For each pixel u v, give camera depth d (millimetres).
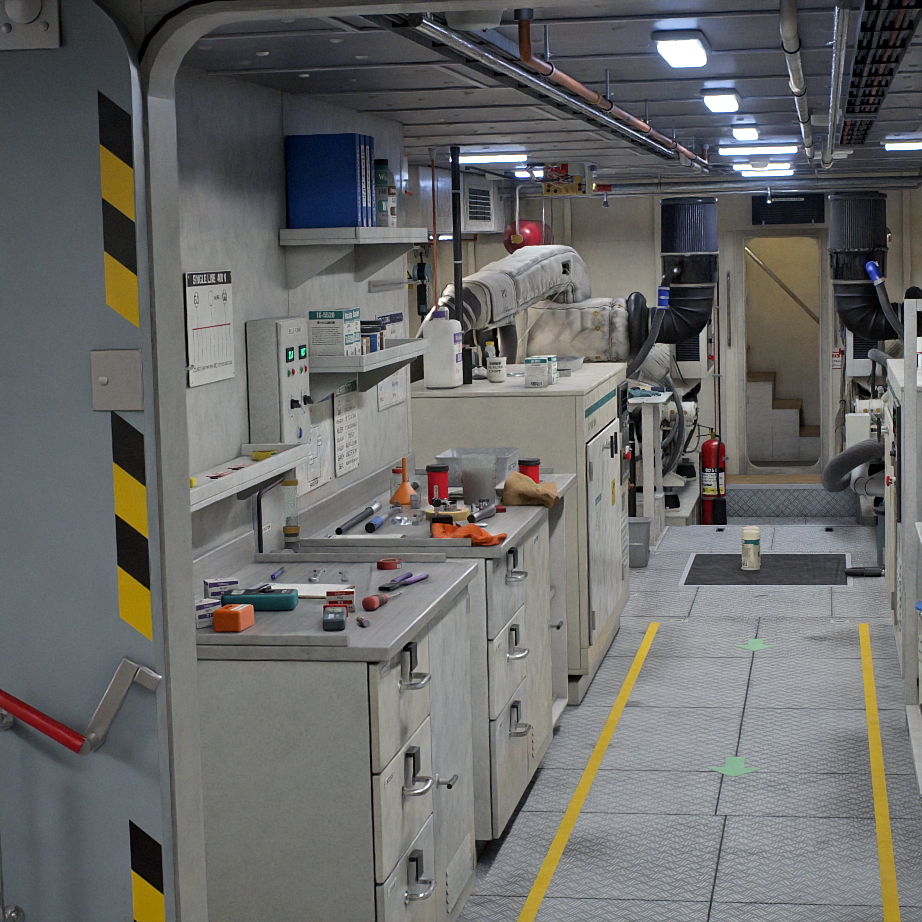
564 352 12124
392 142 6962
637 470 12232
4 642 2408
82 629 2390
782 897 5263
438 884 4670
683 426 12113
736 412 14639
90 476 2368
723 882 5400
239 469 4789
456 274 8818
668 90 5894
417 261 14911
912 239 14302
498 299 11386
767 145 9374
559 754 6800
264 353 5171
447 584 4759
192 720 2505
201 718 4122
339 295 6187
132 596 2374
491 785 5546
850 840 5743
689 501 12769
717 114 7031
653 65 5030
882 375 12522
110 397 2347
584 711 7412
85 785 2410
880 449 11199
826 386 14506
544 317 12102
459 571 4943
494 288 11369
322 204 5540
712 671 8038
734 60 4940
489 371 7848
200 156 4814
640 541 10603
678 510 12291
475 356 8509
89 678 2395
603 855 5667
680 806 6137
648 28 4141
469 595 5090
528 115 6906
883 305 11709
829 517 13940
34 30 2315
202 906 2538
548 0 2293
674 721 7222
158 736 2389
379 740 4068
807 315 15929
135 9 2344
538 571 6355
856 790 6259
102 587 2380
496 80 5021
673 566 10637
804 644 8520
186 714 2481
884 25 4073
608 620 8142
